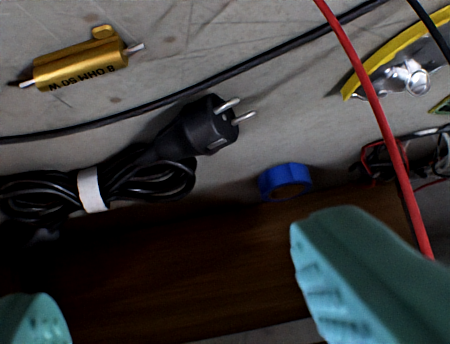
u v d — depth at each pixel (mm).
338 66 319
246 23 261
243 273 517
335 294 52
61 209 391
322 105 365
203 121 304
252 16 257
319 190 549
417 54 309
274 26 268
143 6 233
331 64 315
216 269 520
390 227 526
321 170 492
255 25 264
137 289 516
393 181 548
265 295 506
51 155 351
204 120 304
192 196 486
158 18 244
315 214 70
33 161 354
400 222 528
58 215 388
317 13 264
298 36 281
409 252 52
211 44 272
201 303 507
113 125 331
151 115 330
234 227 538
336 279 52
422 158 522
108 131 337
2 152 332
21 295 69
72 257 534
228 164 431
